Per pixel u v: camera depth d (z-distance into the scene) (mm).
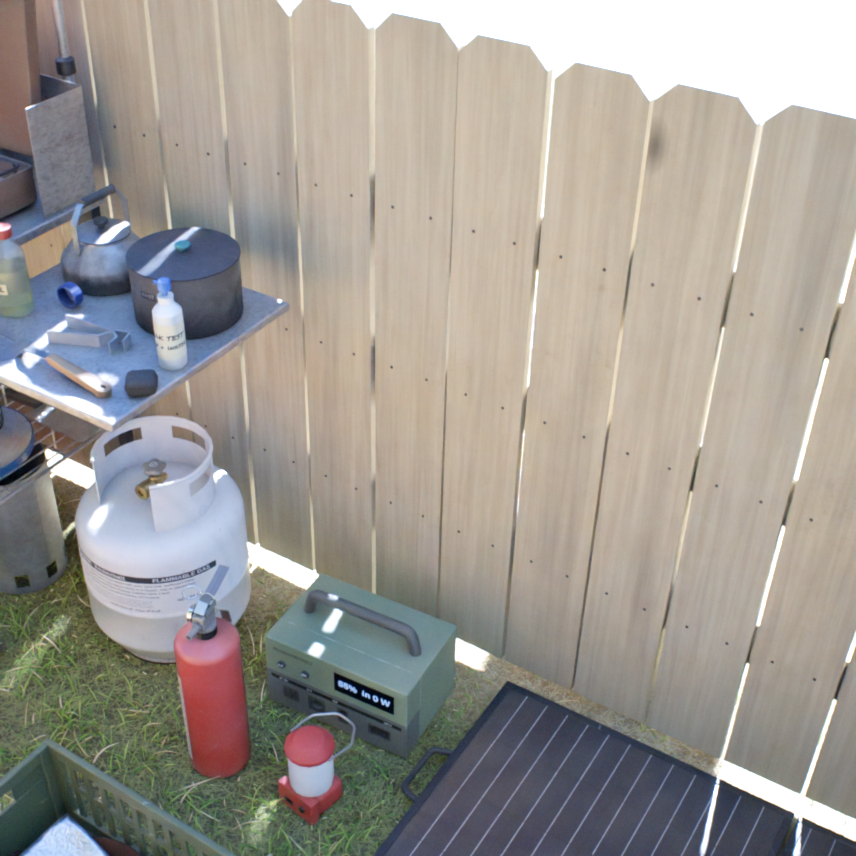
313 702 2182
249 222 2078
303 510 2396
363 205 1921
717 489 1823
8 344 1874
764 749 2041
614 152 1637
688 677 2052
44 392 1771
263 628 2391
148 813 1803
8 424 2376
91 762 2113
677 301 1698
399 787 2090
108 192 1985
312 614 2183
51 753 1900
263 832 2006
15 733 2160
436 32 1693
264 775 2101
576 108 1635
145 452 2269
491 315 1892
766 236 1577
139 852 1912
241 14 1862
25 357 1847
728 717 2048
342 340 2097
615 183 1660
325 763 1966
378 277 1982
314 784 1982
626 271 1721
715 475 1812
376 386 2111
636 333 1762
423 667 2084
